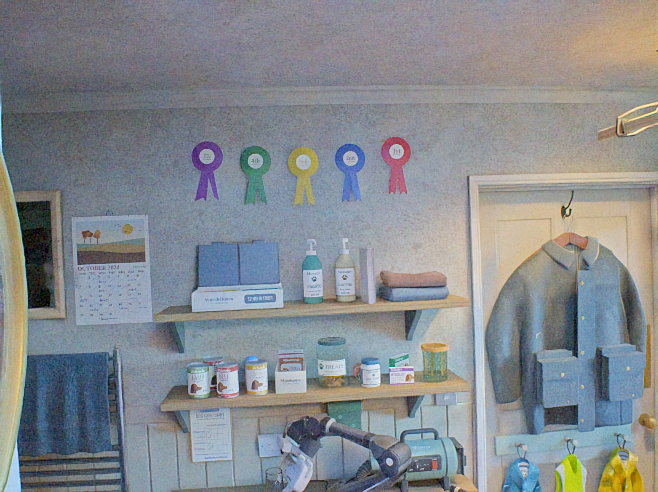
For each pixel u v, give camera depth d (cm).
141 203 192.9
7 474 21.2
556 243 211.6
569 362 199.3
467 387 180.6
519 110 205.4
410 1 126.6
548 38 153.2
